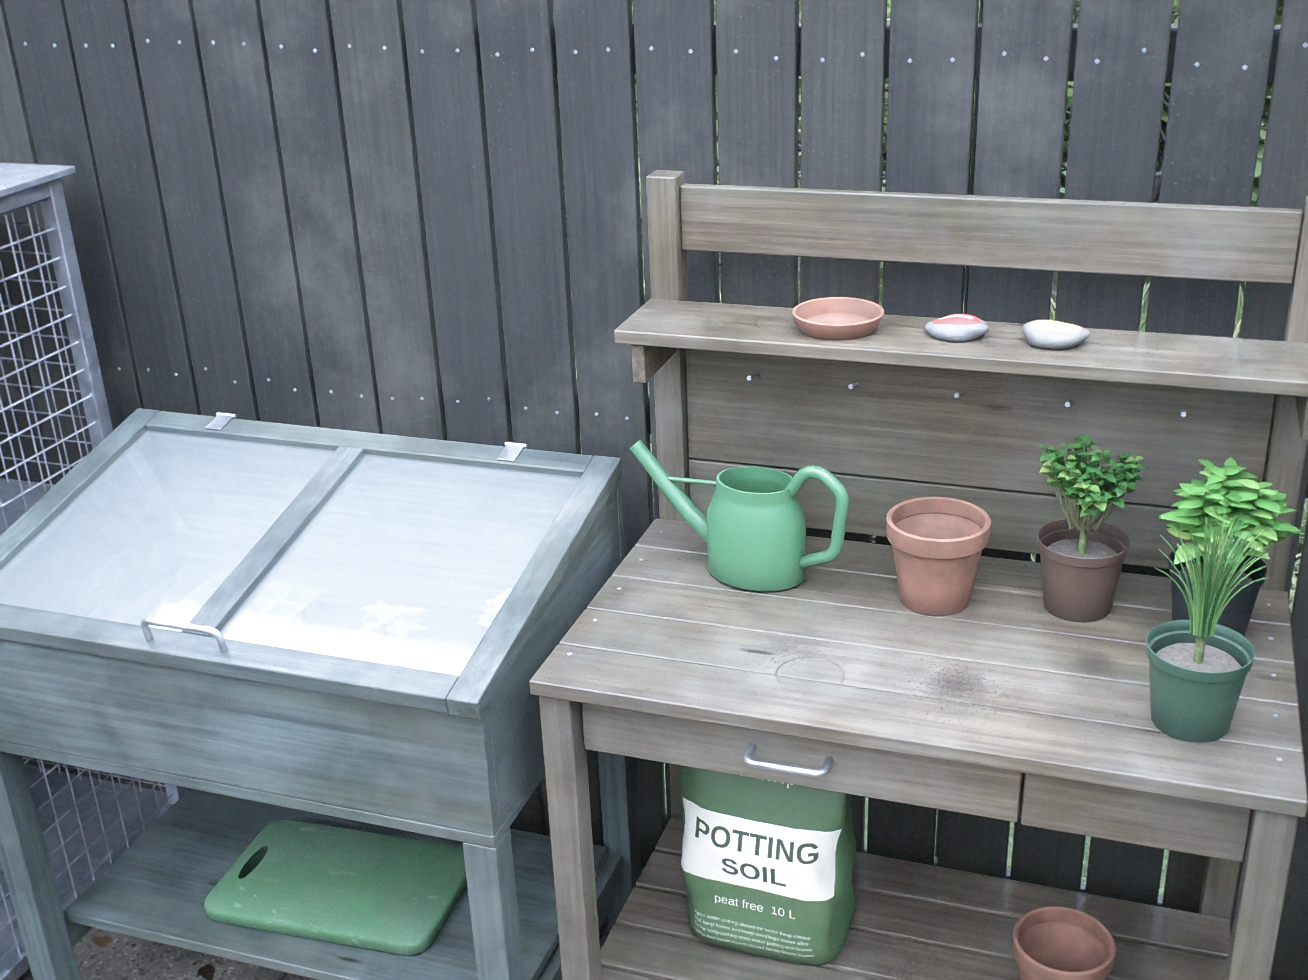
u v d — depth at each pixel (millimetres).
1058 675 1849
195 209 2496
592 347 2358
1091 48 1935
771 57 2075
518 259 2336
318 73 2316
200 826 2604
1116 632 1940
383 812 1990
